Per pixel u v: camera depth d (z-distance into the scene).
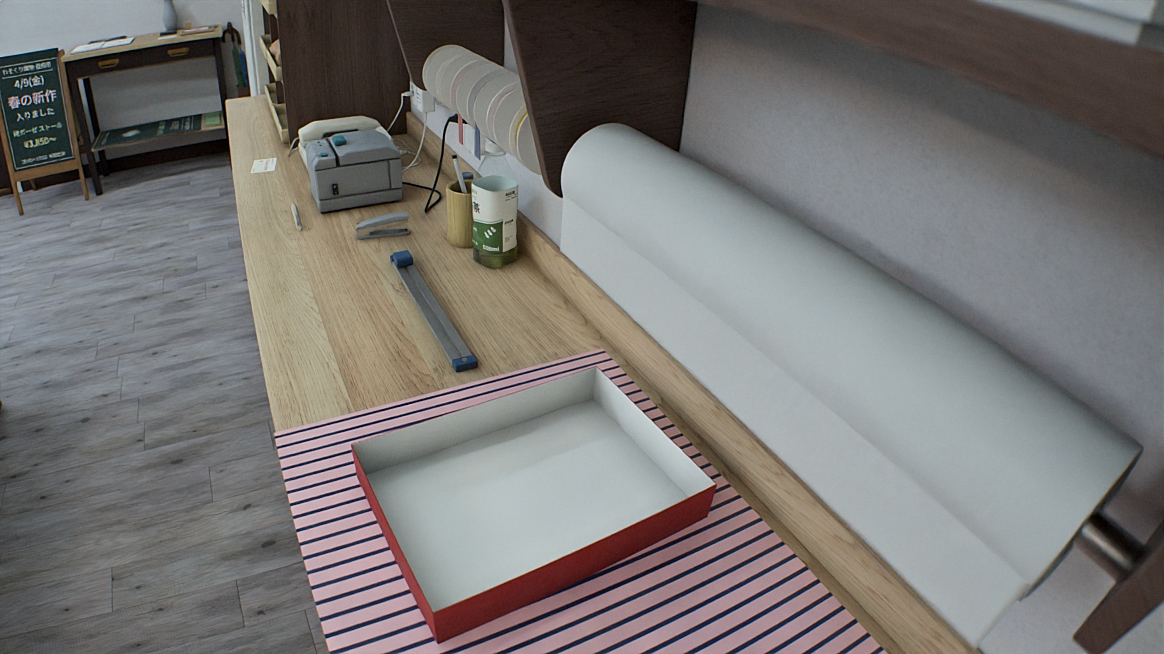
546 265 1.050
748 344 0.429
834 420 0.371
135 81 3.585
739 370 0.443
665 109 0.666
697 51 0.640
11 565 1.398
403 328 0.914
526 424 0.762
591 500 0.670
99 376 2.096
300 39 1.407
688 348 0.493
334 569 0.573
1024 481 0.267
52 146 3.194
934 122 0.427
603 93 0.622
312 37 1.418
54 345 2.218
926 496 0.318
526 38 0.555
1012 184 0.384
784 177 0.577
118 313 2.439
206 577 1.491
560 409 0.788
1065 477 0.254
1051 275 0.372
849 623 0.553
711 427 0.739
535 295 1.012
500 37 1.038
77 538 1.514
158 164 3.912
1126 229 0.319
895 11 0.178
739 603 0.572
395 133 1.647
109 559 1.480
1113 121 0.129
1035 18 0.140
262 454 1.877
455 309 0.964
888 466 0.340
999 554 0.279
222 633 1.368
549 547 0.615
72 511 1.587
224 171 3.814
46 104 3.103
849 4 0.192
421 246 1.127
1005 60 0.151
